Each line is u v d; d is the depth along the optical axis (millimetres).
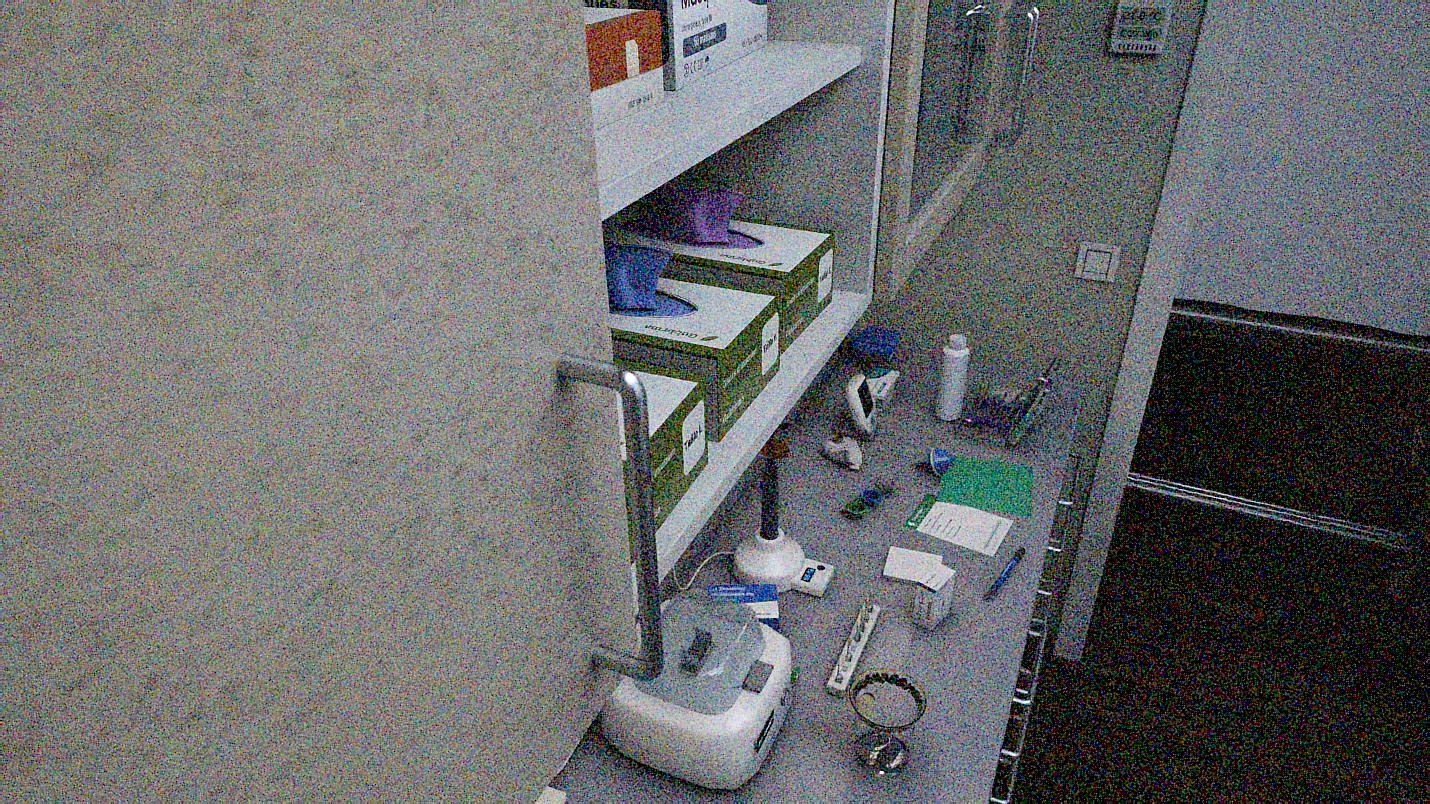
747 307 686
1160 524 2898
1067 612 2347
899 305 2158
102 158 187
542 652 396
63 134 180
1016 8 1181
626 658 437
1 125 170
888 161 821
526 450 353
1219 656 2418
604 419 405
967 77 1212
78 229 186
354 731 294
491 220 305
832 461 1651
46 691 199
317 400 252
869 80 777
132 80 190
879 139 801
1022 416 1735
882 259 868
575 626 419
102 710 212
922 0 764
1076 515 2220
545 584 387
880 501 1545
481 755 368
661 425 544
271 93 220
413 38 257
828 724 1148
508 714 380
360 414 268
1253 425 3384
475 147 290
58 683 201
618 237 823
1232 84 2137
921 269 2092
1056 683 2351
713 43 668
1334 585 2641
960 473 1609
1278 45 2068
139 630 217
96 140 185
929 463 1587
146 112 193
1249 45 2088
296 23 222
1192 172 1751
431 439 300
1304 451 3231
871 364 1966
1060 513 2236
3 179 172
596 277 374
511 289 323
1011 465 1627
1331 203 2163
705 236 807
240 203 218
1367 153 2089
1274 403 3515
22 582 190
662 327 659
